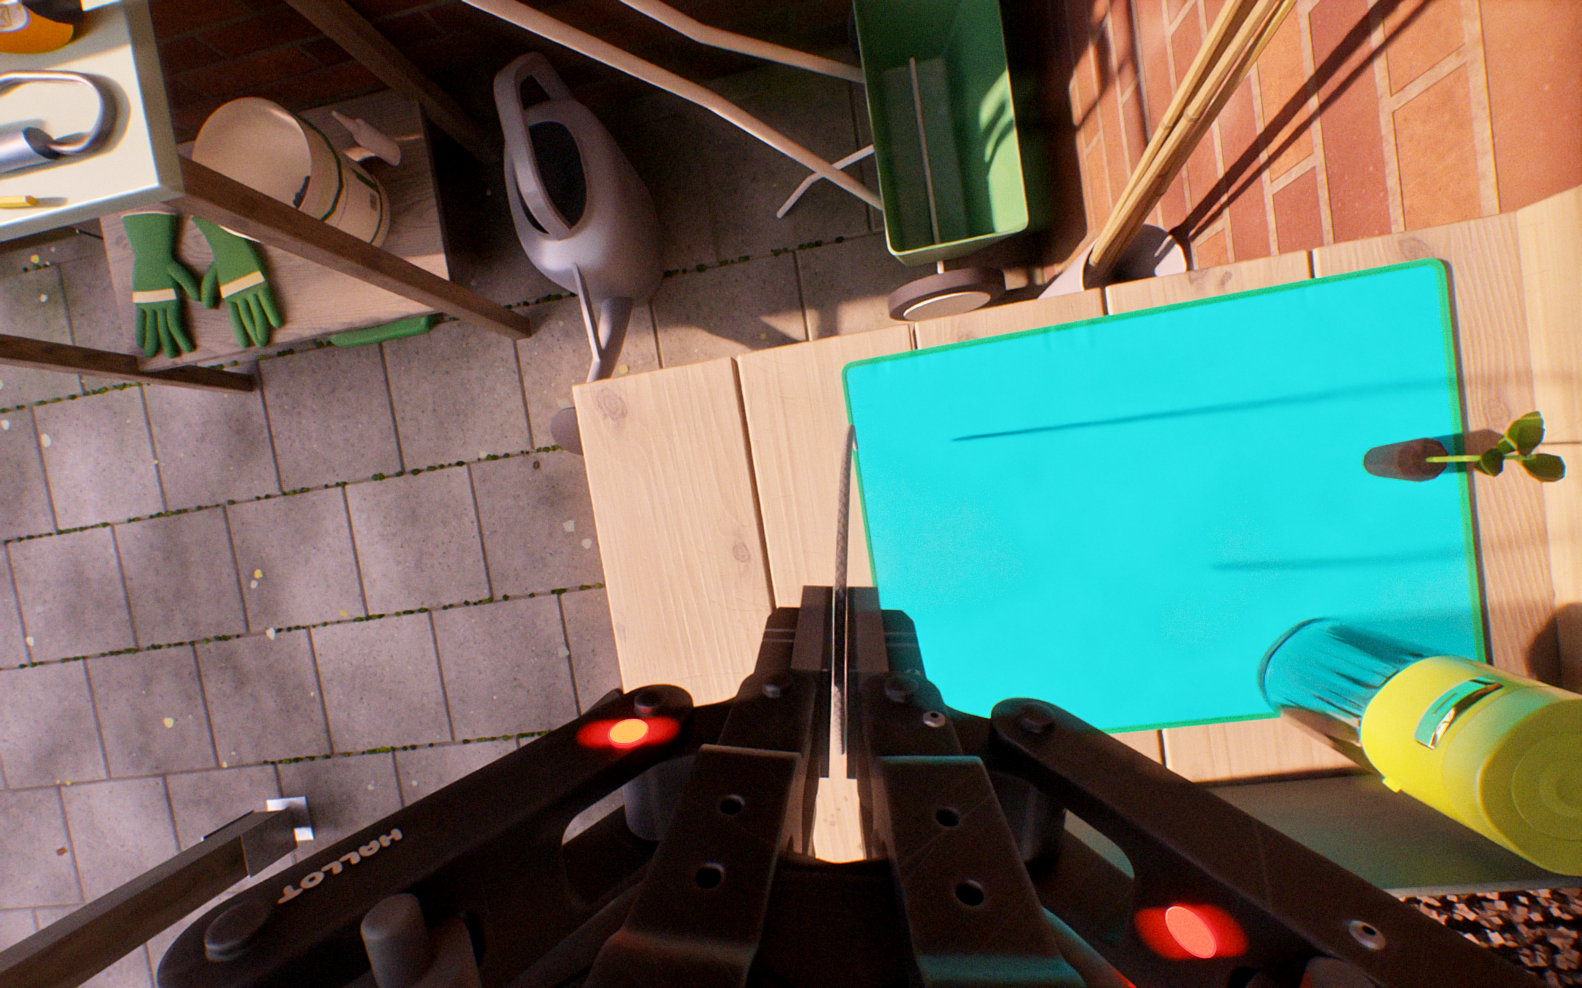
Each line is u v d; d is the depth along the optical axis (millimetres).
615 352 1081
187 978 56
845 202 1197
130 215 1114
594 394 403
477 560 1341
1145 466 362
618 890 87
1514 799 232
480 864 70
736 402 392
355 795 1415
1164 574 364
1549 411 331
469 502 1334
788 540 394
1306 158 501
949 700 384
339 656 1396
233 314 1109
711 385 394
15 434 1462
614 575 410
